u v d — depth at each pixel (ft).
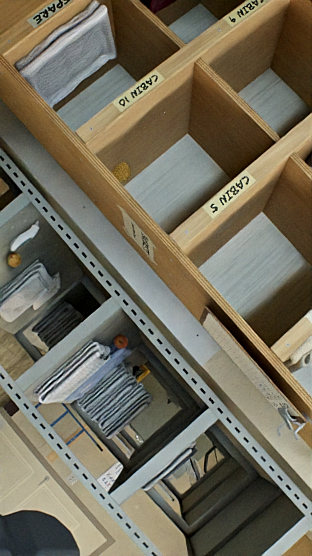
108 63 6.154
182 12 6.342
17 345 18.990
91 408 9.201
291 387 4.319
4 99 6.060
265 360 4.422
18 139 6.212
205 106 5.279
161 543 24.069
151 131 5.389
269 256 5.900
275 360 4.336
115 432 8.799
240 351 4.406
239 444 9.607
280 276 5.862
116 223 5.714
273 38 5.630
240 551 6.904
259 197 5.166
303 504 5.912
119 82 6.265
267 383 4.395
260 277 5.863
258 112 6.182
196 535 9.430
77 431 24.922
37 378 6.197
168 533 24.145
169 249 4.499
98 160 4.632
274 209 5.664
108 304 6.330
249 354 4.788
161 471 7.983
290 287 5.841
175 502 24.386
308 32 5.255
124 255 5.968
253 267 5.881
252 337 4.369
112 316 6.397
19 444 24.919
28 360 21.816
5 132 6.230
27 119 5.730
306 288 5.837
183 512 11.754
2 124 6.248
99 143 4.800
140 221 4.655
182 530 9.651
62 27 4.987
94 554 23.972
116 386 8.928
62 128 4.686
